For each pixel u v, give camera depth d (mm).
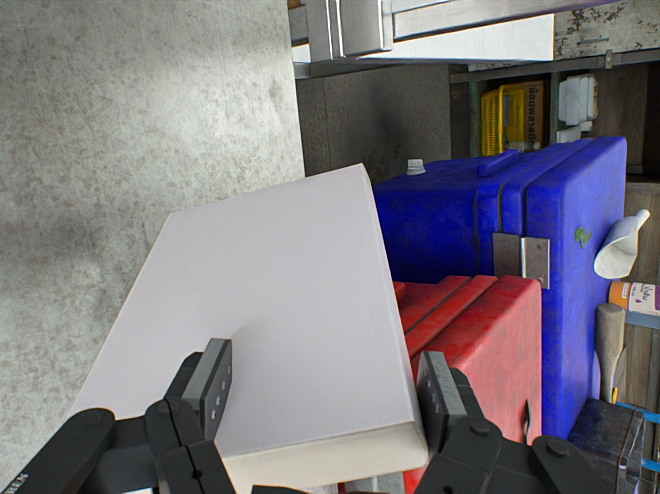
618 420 970
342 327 186
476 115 2239
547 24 914
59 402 323
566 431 943
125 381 195
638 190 1862
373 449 152
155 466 117
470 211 905
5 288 292
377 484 547
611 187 1007
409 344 611
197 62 373
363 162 1842
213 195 397
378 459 154
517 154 1091
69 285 320
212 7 378
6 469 303
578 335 932
